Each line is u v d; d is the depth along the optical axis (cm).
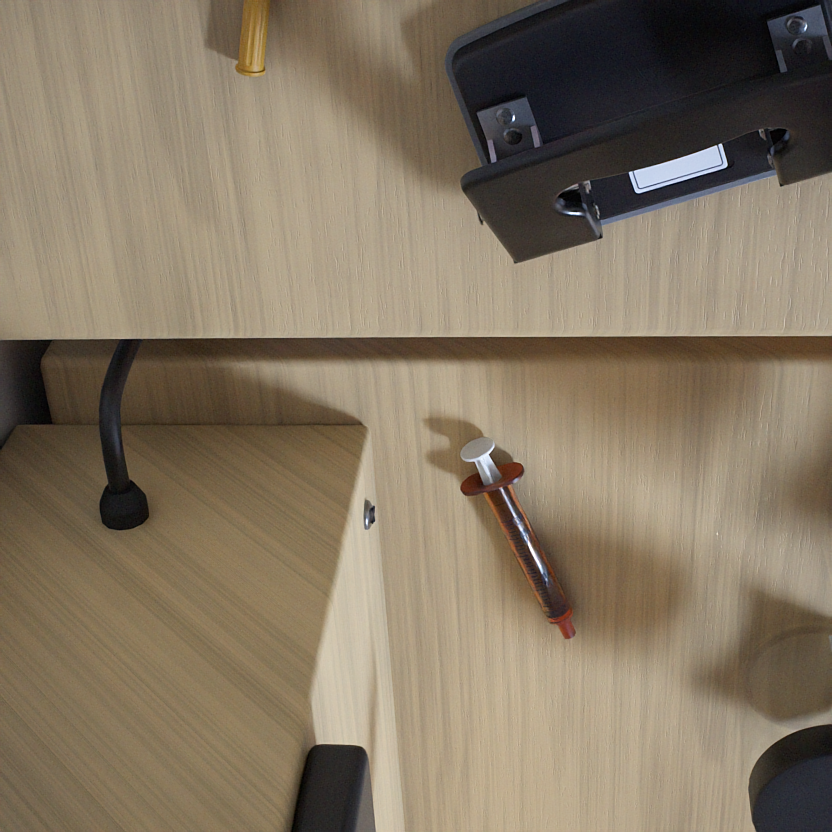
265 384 53.7
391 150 43.1
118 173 44.3
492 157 41.1
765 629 57.5
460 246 44.5
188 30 41.7
